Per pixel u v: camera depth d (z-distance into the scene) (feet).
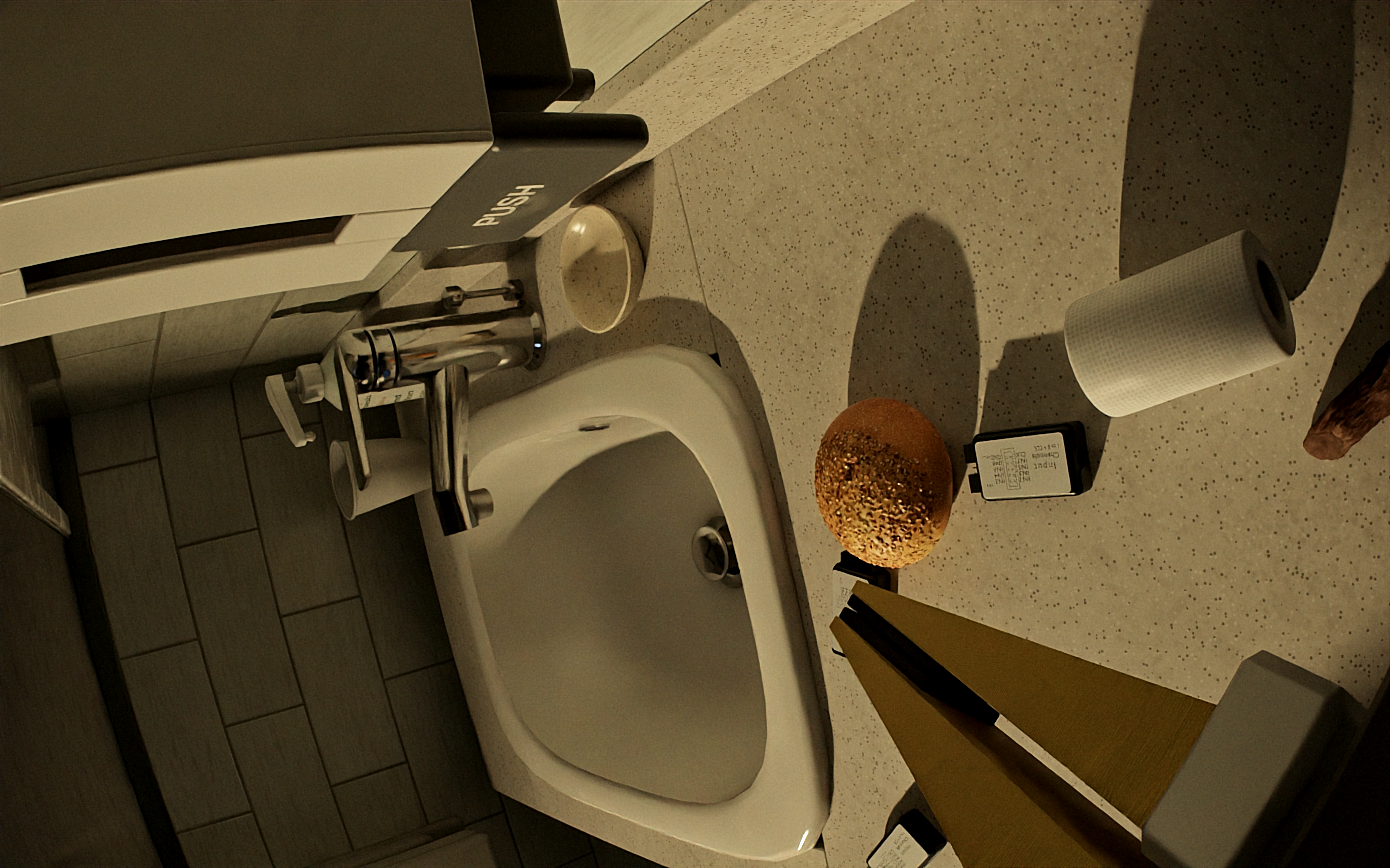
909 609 0.394
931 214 1.215
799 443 1.528
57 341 1.753
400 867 2.845
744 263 1.540
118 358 2.116
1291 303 0.833
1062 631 1.182
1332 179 0.751
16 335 0.685
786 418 1.541
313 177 0.612
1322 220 0.775
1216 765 0.179
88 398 2.433
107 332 1.850
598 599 2.870
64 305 0.668
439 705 3.344
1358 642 0.825
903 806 1.495
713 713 2.495
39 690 2.441
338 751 3.082
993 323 1.177
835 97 1.296
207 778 2.766
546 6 0.825
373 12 0.601
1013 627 1.250
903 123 1.211
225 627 2.886
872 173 1.279
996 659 0.312
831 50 1.276
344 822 3.054
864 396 1.393
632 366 1.795
